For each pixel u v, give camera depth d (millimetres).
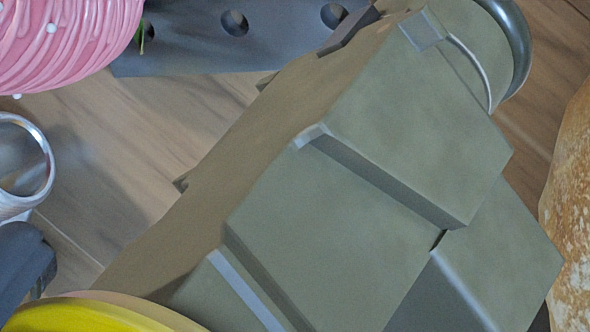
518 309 105
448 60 106
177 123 293
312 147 97
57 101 304
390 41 102
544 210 222
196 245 89
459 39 108
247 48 270
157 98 291
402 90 101
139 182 306
